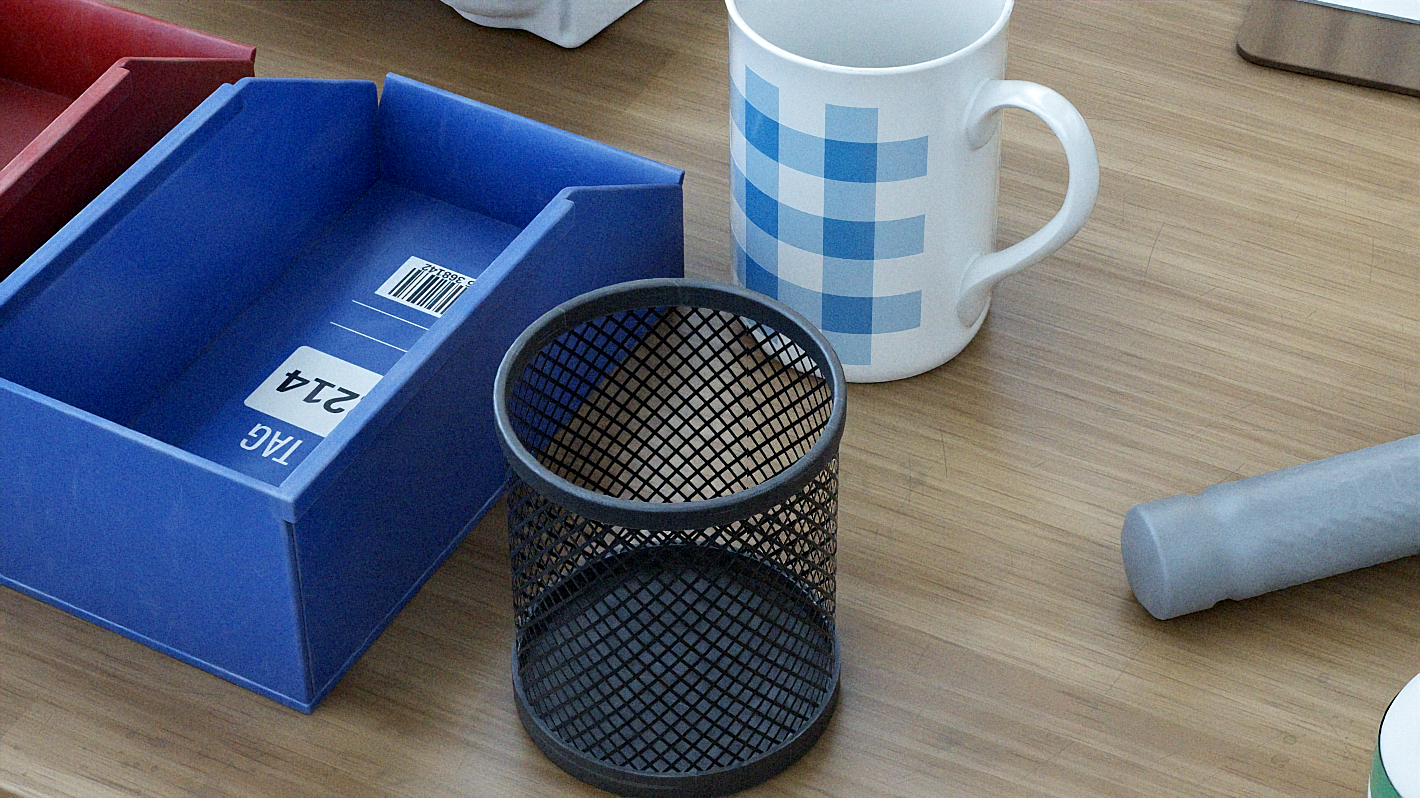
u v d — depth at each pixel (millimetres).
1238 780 809
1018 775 811
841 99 855
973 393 917
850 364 913
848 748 818
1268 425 906
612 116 1014
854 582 862
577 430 822
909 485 889
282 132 926
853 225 881
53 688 836
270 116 918
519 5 1024
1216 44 1039
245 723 826
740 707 825
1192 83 1024
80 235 854
